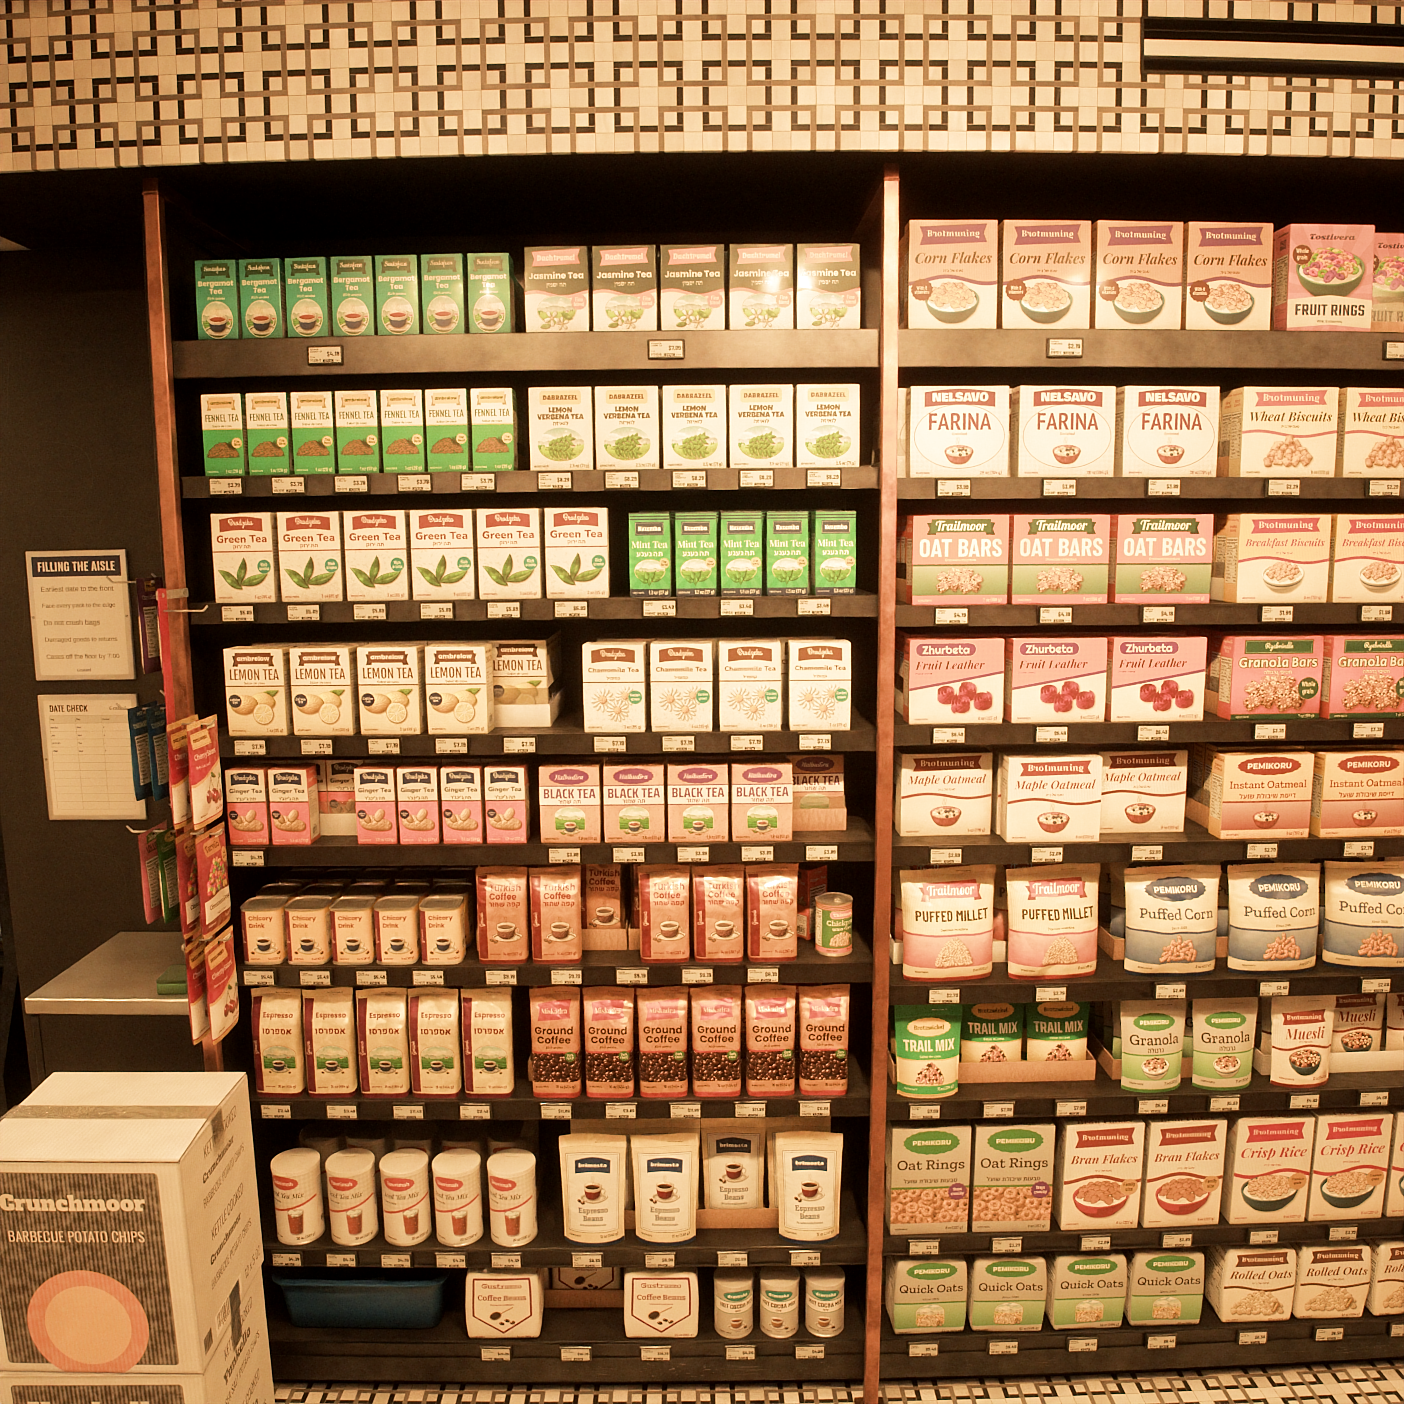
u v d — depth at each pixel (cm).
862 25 184.0
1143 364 207.8
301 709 218.7
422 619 214.1
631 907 235.7
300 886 238.9
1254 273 206.9
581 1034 237.2
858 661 258.2
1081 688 218.0
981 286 207.2
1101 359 207.7
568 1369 237.7
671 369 224.8
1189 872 228.0
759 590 215.2
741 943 226.1
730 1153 241.3
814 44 184.5
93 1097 204.9
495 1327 237.4
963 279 207.0
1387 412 210.4
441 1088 229.8
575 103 185.8
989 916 227.2
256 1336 217.3
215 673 234.5
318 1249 233.6
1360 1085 230.1
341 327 208.3
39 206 218.1
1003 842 222.5
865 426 250.8
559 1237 238.1
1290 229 206.0
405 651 216.8
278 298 207.5
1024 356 207.7
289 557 214.3
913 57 184.7
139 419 255.4
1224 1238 233.9
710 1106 229.3
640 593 215.4
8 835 269.4
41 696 263.6
